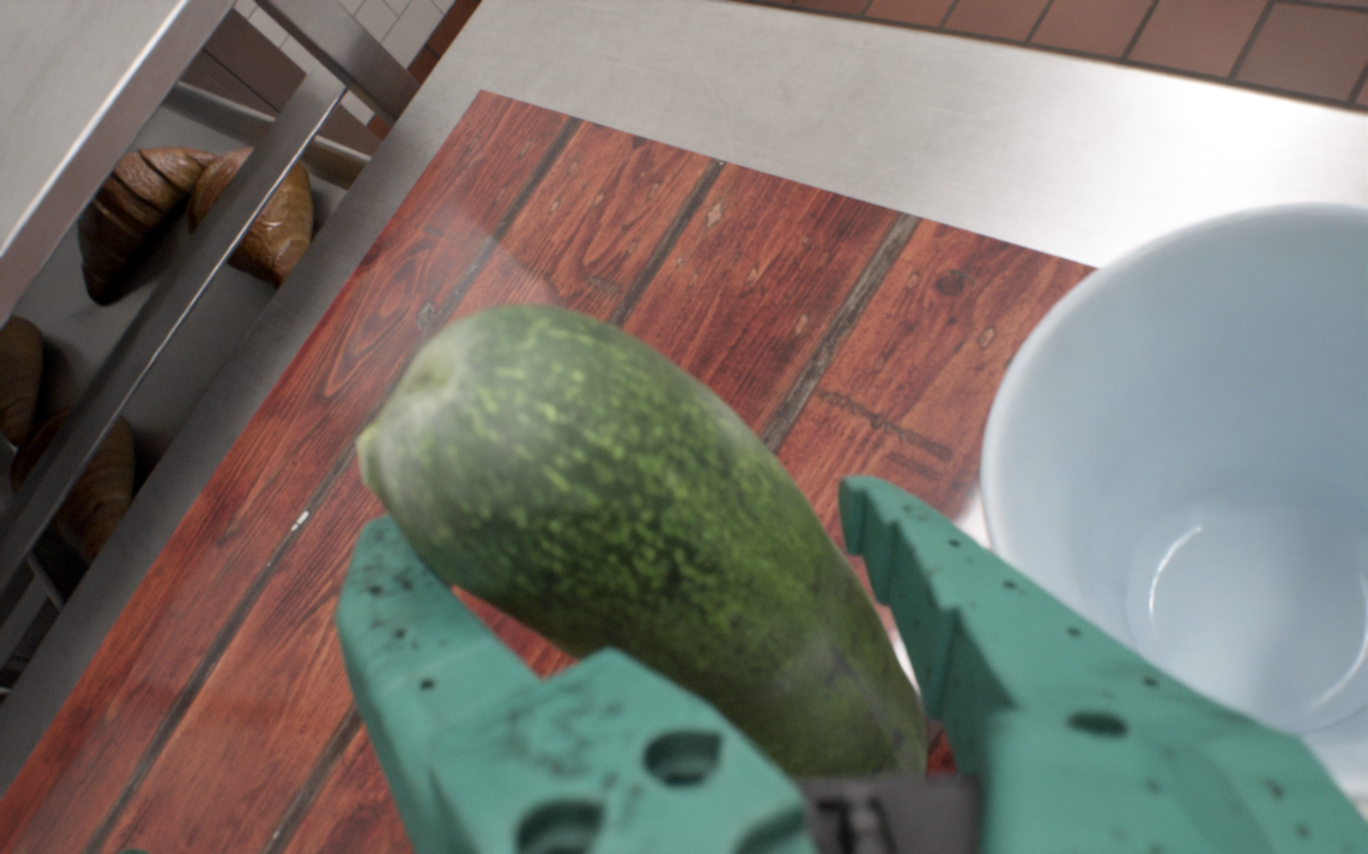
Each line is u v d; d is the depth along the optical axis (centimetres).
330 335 39.7
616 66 38.8
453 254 38.2
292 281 43.0
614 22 40.0
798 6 166.0
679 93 36.4
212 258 48.2
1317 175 24.2
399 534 11.9
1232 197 25.0
